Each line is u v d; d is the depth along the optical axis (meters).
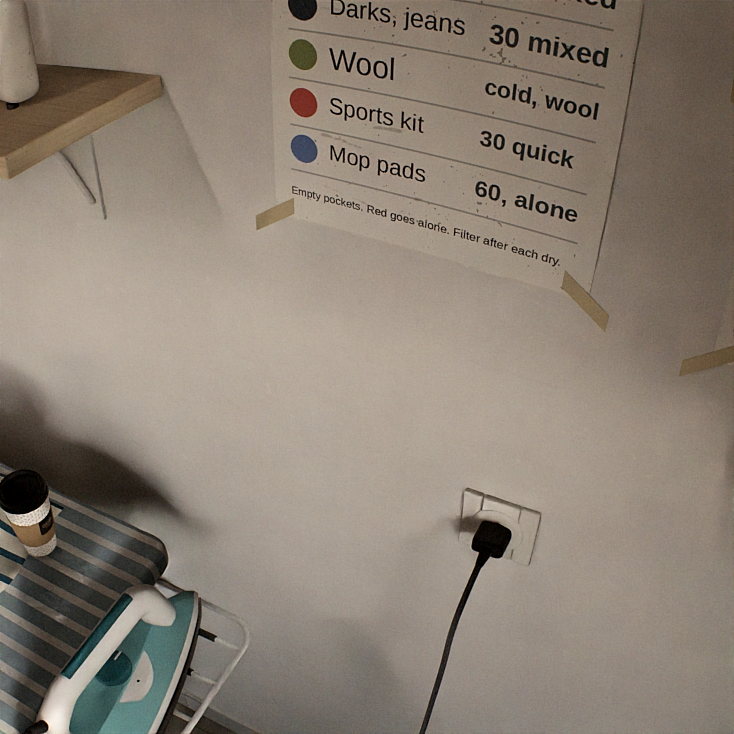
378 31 0.593
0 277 1.049
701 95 0.509
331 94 0.647
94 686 0.753
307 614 1.179
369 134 0.654
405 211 0.684
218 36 0.664
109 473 1.215
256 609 1.248
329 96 0.649
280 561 1.122
